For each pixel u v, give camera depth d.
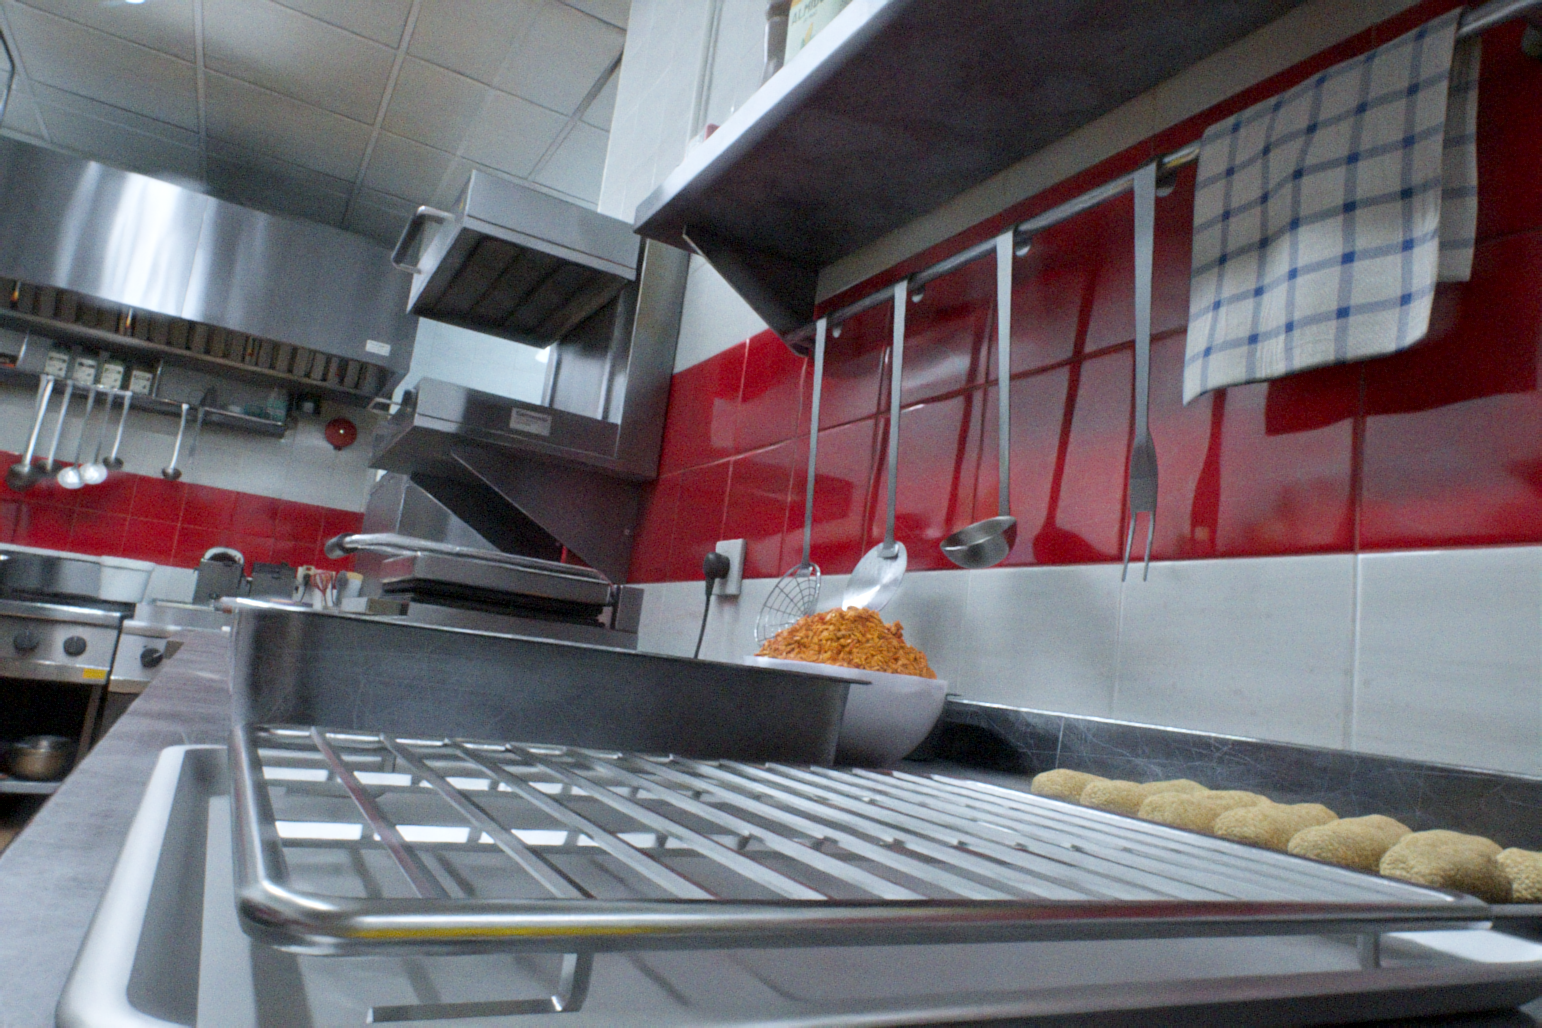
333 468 4.936
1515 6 0.596
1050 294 0.990
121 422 4.336
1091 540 0.882
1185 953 0.270
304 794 0.321
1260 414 0.757
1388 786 0.609
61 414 4.232
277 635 0.401
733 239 1.355
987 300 1.077
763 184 1.191
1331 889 0.268
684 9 2.241
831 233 1.299
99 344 4.386
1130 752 0.780
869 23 0.876
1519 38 0.642
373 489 4.340
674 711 0.477
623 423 1.809
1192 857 0.283
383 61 3.479
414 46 3.363
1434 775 0.588
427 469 2.069
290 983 0.166
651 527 1.825
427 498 3.652
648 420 1.834
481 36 3.259
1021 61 0.902
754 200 1.234
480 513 2.181
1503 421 0.608
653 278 1.861
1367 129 0.655
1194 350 0.753
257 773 0.226
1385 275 0.629
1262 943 0.295
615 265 1.829
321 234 4.056
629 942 0.148
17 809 4.054
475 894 0.237
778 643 0.701
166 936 0.166
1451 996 0.237
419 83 3.588
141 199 3.754
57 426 4.217
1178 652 0.781
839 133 1.059
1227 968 0.259
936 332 1.149
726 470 1.584
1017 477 0.983
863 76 0.954
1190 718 0.761
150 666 3.755
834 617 0.700
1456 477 0.626
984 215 1.110
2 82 3.972
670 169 2.115
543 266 1.886
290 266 3.990
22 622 3.695
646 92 2.383
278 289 3.962
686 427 1.766
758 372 1.548
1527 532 0.586
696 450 1.706
